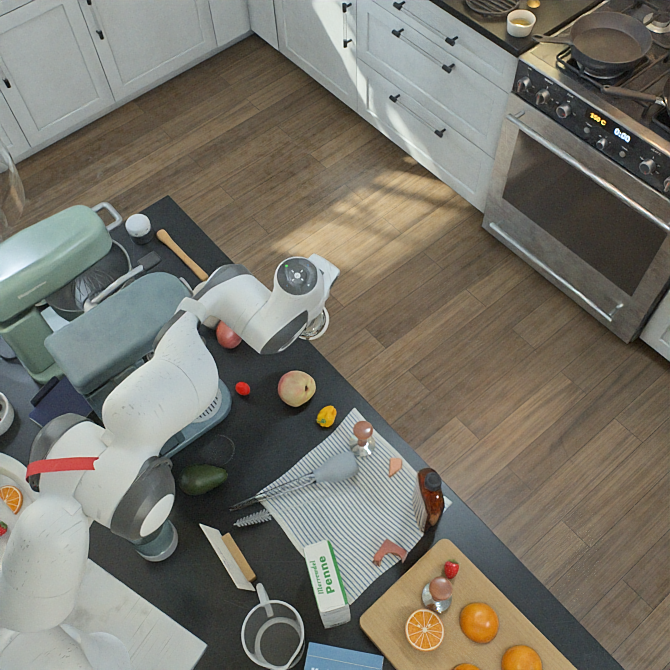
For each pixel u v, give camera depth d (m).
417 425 2.636
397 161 3.304
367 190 3.222
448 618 1.412
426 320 2.863
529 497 2.482
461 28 2.462
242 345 1.774
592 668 1.376
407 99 2.951
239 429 1.660
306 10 3.177
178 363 1.052
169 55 3.465
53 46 3.049
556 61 2.270
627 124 2.120
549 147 2.323
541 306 2.873
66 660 1.064
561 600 2.307
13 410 1.703
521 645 1.370
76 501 0.980
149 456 1.002
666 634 2.243
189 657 1.403
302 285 1.216
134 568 1.509
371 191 3.218
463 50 2.517
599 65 2.145
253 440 1.644
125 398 0.986
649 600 2.296
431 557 1.473
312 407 1.680
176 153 3.390
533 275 2.951
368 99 3.197
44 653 1.060
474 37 2.437
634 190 2.226
